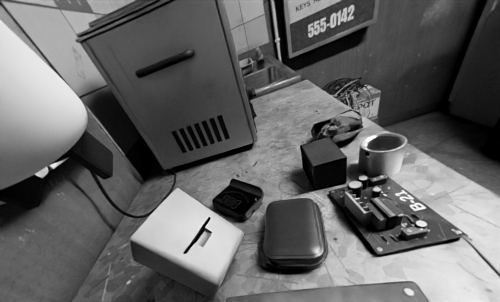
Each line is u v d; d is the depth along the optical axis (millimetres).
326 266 246
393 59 1548
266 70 1177
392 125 1838
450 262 214
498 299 186
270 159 466
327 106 579
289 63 1537
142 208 483
